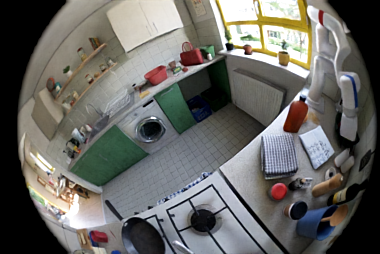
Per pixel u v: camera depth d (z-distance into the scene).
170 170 1.516
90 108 1.284
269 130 0.490
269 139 0.395
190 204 0.362
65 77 0.745
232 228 0.286
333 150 0.253
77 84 0.956
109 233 0.308
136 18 0.763
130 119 1.270
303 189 0.261
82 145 1.139
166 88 1.269
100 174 1.391
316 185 0.223
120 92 1.467
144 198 1.311
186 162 1.530
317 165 0.270
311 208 0.188
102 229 0.322
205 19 1.088
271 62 0.747
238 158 0.461
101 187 1.569
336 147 0.252
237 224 0.291
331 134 0.305
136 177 1.586
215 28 1.092
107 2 0.458
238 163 0.446
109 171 1.468
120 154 1.428
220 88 2.015
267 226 0.238
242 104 1.580
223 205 0.359
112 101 1.465
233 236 0.262
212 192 0.407
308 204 0.208
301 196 0.248
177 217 0.368
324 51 0.207
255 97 1.228
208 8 0.881
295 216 0.162
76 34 0.496
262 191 0.337
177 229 0.305
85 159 1.108
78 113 1.172
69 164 0.974
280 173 0.311
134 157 1.595
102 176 1.434
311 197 0.218
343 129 0.163
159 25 0.957
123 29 0.777
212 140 1.636
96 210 1.234
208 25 1.137
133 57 1.278
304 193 0.248
